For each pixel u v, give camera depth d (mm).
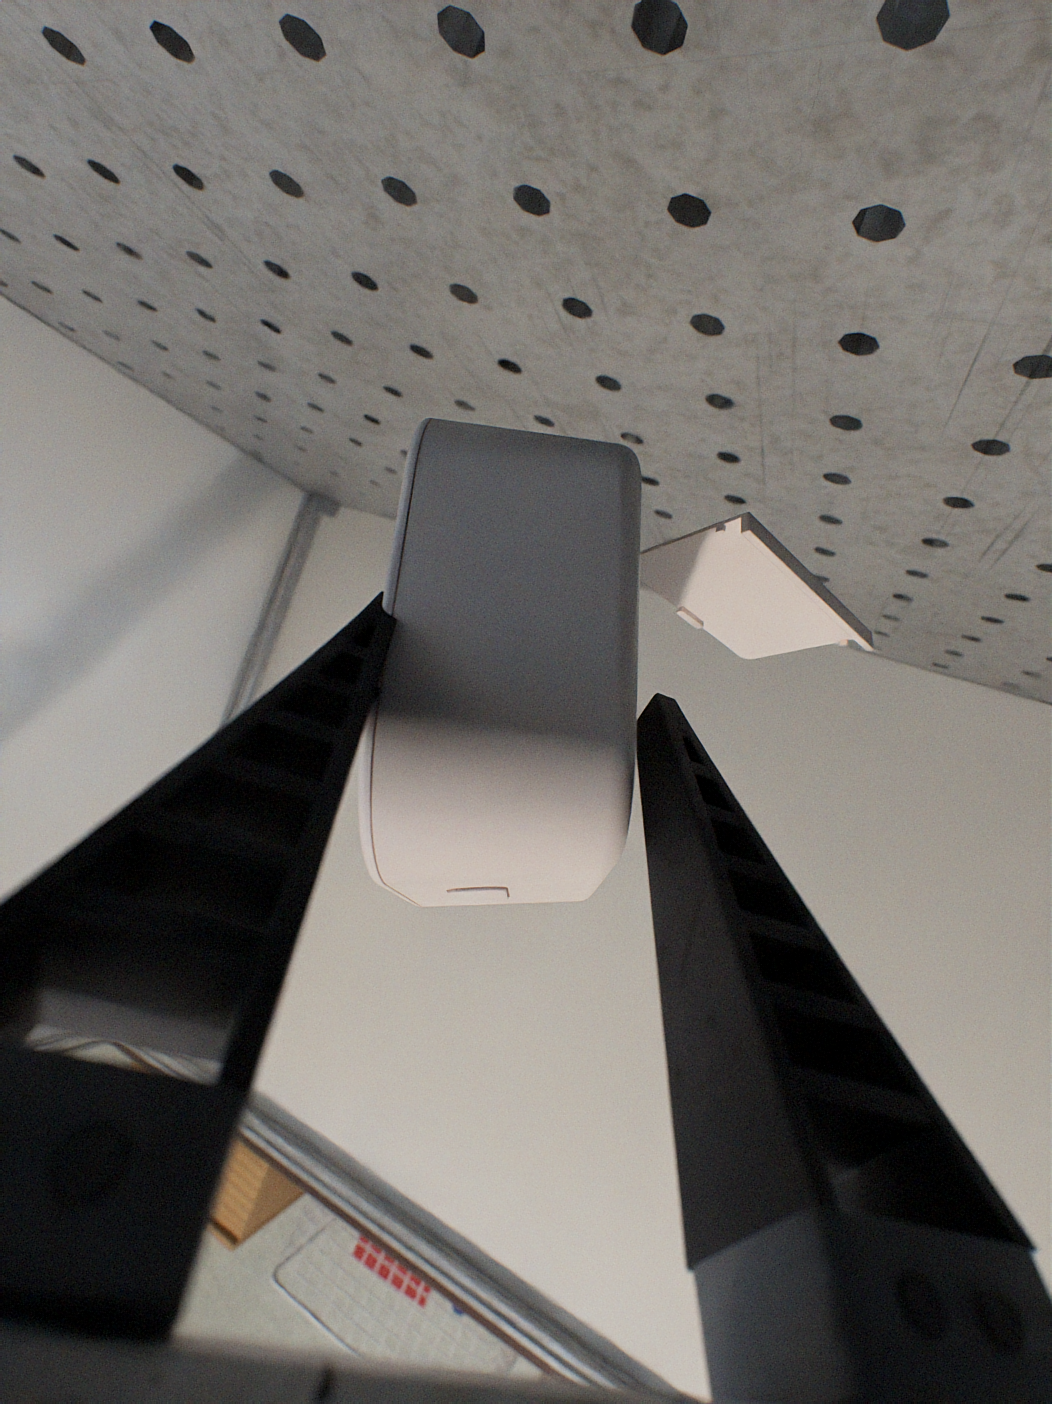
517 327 294
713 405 300
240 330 408
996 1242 65
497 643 111
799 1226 61
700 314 252
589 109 178
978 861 566
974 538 331
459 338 321
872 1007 84
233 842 66
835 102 154
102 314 469
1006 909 556
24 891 55
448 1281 653
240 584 787
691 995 88
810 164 171
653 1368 603
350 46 185
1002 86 139
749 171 179
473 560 116
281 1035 770
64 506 592
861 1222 61
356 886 761
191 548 715
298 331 379
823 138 163
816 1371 55
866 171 167
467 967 705
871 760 602
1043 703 564
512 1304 637
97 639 657
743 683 647
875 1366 53
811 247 196
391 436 501
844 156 165
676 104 168
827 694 621
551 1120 658
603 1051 650
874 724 605
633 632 115
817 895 604
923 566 385
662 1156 621
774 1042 73
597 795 106
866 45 140
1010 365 212
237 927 60
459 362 345
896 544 369
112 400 598
